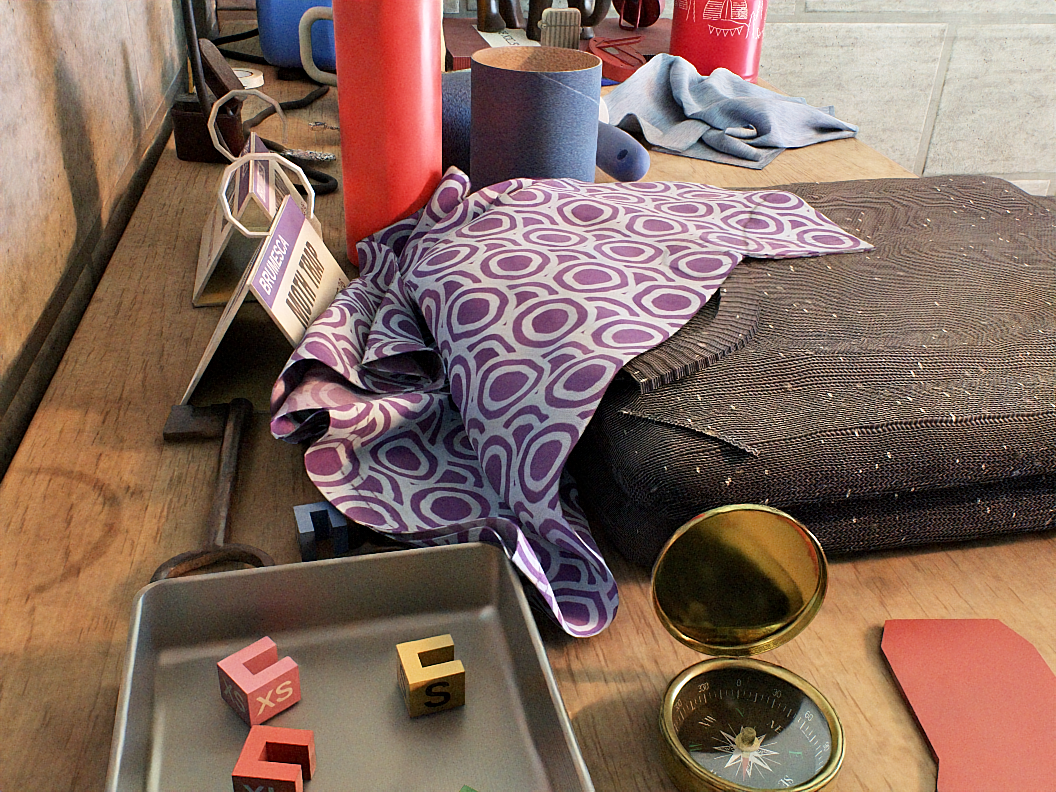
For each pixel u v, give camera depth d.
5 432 0.440
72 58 0.580
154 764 0.275
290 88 0.949
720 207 0.516
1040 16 1.438
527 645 0.289
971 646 0.327
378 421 0.385
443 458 0.411
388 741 0.285
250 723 0.285
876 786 0.281
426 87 0.537
